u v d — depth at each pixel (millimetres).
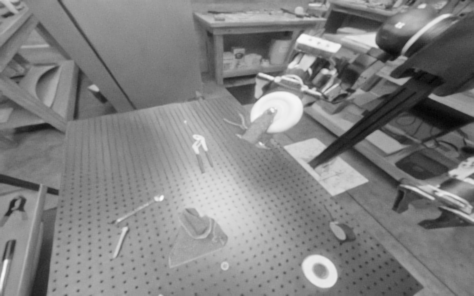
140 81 1197
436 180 1198
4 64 1030
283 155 696
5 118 1388
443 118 1480
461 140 1506
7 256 563
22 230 633
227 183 596
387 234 1130
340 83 484
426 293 930
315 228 508
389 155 1340
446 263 1032
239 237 481
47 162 1380
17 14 1404
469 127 1986
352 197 1303
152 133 745
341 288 415
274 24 1817
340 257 460
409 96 443
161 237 471
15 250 590
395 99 466
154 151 677
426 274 989
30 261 564
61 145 1506
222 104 922
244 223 507
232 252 455
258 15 1935
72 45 871
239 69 2319
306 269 423
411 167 1181
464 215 318
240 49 2236
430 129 1223
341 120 1619
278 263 444
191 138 736
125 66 1070
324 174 882
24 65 2056
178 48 1133
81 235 465
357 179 891
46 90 1699
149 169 628
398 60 973
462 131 1916
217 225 483
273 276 425
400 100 457
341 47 1232
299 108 336
